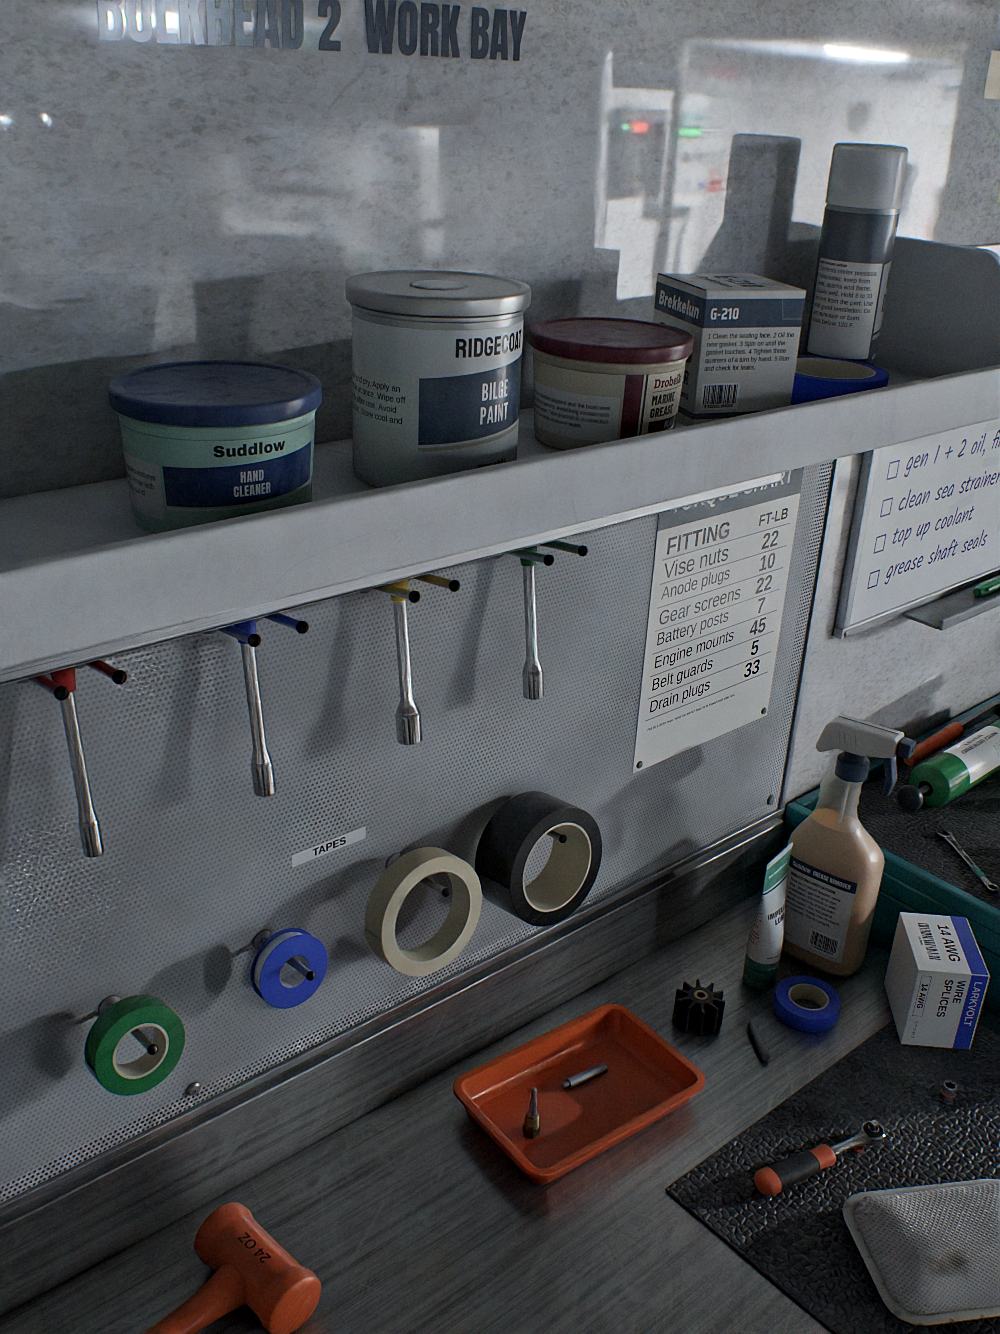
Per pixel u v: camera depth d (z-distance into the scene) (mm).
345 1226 1032
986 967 1321
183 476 657
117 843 855
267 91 754
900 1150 1127
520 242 925
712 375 929
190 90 723
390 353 735
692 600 1189
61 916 869
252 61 741
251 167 765
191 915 921
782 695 1360
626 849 1267
